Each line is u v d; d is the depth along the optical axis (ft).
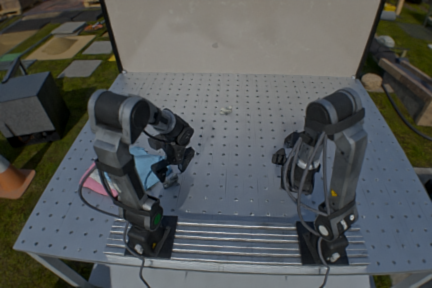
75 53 11.367
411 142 6.872
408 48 10.687
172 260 2.226
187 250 2.217
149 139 2.586
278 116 3.772
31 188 5.863
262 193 2.794
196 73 4.722
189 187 2.861
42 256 2.558
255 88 4.331
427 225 2.446
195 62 4.589
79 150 3.300
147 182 2.848
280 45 4.274
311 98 4.104
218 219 2.573
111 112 1.369
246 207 2.670
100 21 14.624
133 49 4.461
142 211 1.816
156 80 4.557
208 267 2.232
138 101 1.370
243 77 4.600
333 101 1.458
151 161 3.021
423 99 7.148
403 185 2.830
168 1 3.853
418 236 2.366
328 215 1.722
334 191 1.717
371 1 3.630
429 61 10.767
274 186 2.860
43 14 16.902
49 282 4.316
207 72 4.721
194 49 4.413
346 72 4.543
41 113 6.332
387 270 2.150
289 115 3.787
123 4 3.899
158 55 4.526
